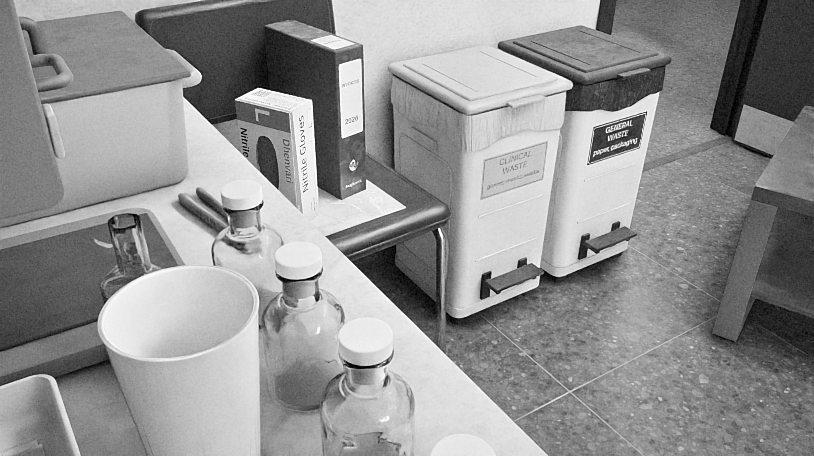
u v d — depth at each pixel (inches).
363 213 57.11
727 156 111.22
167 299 14.79
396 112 73.16
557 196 77.34
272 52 58.37
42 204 16.66
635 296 80.77
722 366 71.26
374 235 55.05
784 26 102.95
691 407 66.55
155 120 25.66
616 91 72.24
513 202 71.53
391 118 76.99
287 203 26.38
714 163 109.13
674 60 149.18
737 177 105.35
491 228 71.50
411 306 78.79
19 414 17.01
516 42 77.32
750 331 75.85
